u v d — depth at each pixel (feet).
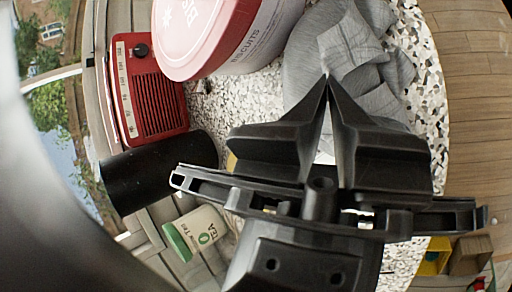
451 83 1.246
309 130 0.223
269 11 0.334
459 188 1.429
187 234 1.072
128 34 0.715
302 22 0.366
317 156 0.503
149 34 0.814
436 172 0.284
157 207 1.350
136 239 1.260
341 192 0.198
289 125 0.176
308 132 0.220
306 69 0.396
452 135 1.463
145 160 0.707
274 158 0.210
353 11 0.259
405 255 0.381
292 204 0.184
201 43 0.373
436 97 0.243
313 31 0.353
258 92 0.662
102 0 0.779
